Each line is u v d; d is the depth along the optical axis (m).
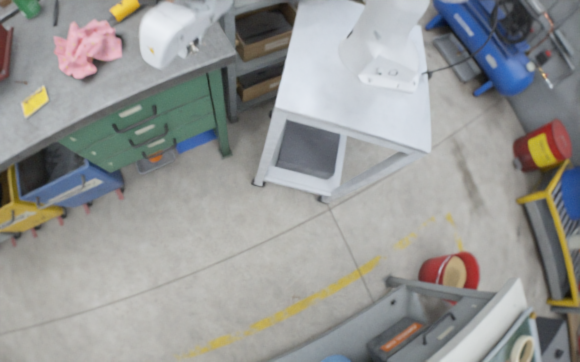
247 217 1.313
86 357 1.043
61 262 1.204
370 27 0.466
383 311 0.984
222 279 1.216
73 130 0.566
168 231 1.283
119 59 0.593
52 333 1.069
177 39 0.347
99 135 0.702
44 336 1.057
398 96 0.563
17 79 0.582
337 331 0.962
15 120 0.541
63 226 1.268
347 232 1.292
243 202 1.336
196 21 0.366
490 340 0.421
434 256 1.240
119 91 0.564
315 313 1.163
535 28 1.107
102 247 1.244
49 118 0.543
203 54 0.596
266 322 1.150
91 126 0.646
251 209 1.326
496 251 1.230
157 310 1.156
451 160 1.423
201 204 1.329
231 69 0.995
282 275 1.225
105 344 1.078
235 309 1.170
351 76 0.575
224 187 1.359
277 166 1.153
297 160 1.074
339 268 1.234
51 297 1.137
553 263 1.033
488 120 1.530
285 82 0.565
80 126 0.568
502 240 1.251
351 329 0.963
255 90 1.313
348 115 0.543
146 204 1.323
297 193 1.354
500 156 1.440
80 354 1.046
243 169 1.390
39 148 0.551
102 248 1.242
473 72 1.666
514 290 0.460
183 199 1.336
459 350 0.423
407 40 0.479
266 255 1.256
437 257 1.148
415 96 0.565
